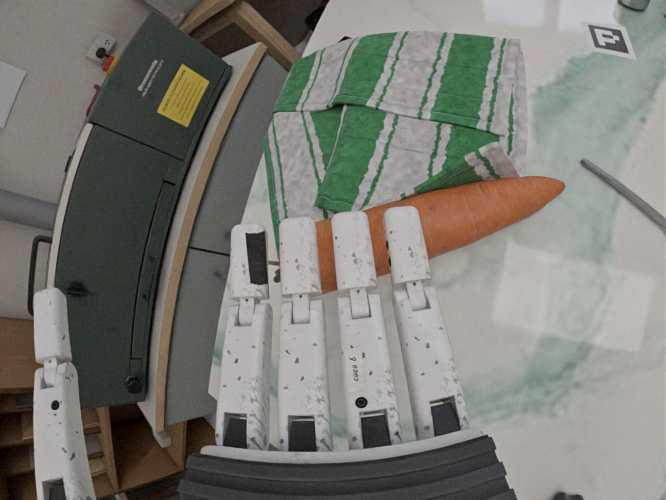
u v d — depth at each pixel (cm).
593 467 9.8
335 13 34.1
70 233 29.9
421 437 5.8
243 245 9.8
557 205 16.6
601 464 9.5
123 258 39.5
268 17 115.8
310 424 6.5
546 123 17.5
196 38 67.2
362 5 31.6
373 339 7.9
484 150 14.8
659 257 10.8
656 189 11.3
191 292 51.8
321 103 29.7
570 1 15.6
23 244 52.5
